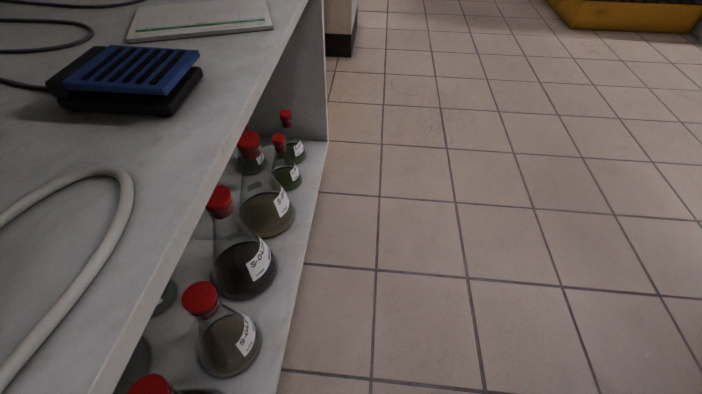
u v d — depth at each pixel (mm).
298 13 498
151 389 323
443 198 859
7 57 381
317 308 662
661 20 1515
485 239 774
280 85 728
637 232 790
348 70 1304
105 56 317
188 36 415
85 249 210
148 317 197
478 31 1558
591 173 925
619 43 1479
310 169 757
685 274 716
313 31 640
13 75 354
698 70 1318
